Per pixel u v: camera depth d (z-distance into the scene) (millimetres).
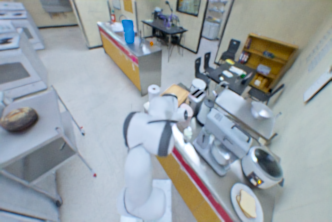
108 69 3626
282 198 746
